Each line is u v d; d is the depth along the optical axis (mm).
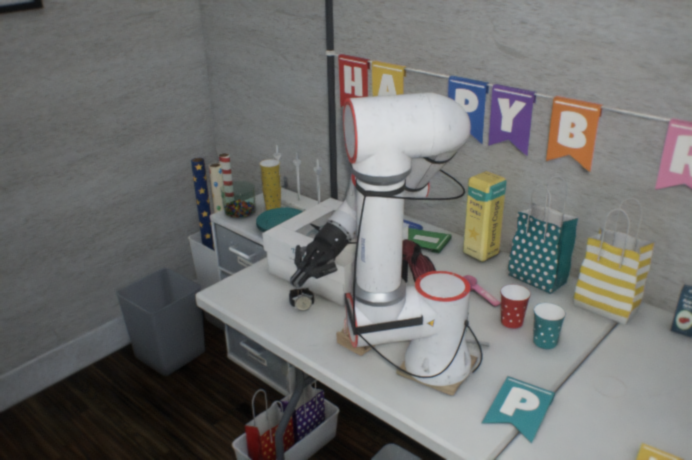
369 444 2276
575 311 1685
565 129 1443
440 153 1195
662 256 1665
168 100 2596
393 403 1401
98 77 2350
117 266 2657
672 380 1449
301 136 2439
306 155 2459
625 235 1628
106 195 2520
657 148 1576
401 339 1379
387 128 1132
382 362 1520
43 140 2272
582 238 1800
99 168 2463
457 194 2040
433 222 2149
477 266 1888
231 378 2592
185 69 2610
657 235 1654
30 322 2447
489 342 1579
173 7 2487
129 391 2536
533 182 1841
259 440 2087
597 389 1428
